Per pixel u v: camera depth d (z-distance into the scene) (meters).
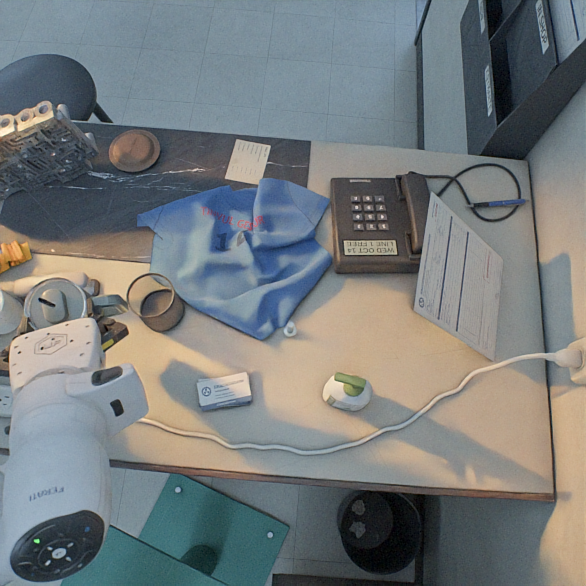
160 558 0.901
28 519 0.363
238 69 2.346
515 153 1.105
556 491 0.861
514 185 1.068
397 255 0.937
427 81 2.152
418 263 0.938
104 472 0.428
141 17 2.440
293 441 0.874
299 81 2.334
